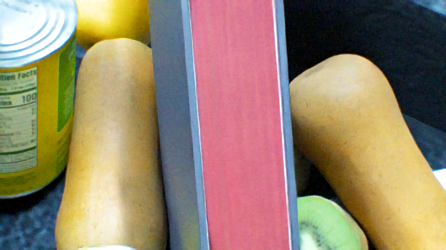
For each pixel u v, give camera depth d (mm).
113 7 562
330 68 518
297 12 577
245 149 402
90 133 531
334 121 510
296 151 551
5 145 517
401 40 552
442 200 528
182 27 390
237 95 399
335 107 509
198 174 397
